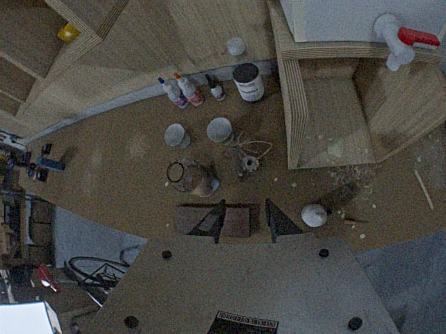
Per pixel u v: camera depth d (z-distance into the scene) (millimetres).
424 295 511
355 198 347
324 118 414
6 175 1589
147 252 94
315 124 418
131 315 51
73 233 1872
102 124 726
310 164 397
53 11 169
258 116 488
